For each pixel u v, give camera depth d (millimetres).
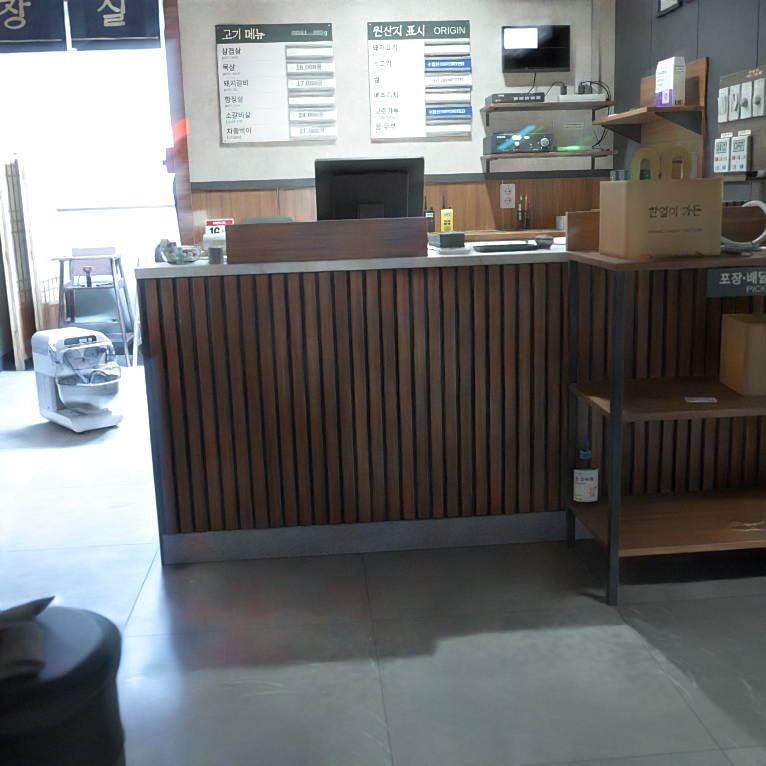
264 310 2677
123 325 6135
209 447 2748
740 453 2887
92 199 6414
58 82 6239
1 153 5913
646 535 2500
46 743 1256
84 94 6268
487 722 1925
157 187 6432
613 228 2420
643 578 2602
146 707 2024
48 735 1256
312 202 4531
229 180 4479
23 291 6183
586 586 2564
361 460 2793
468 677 2106
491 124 4522
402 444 2793
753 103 3046
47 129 6295
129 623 2430
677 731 1869
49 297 6227
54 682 1265
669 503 2743
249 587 2631
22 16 4284
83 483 3652
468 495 2844
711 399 2462
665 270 2768
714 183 2341
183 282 2643
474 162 4554
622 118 3795
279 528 2826
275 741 1883
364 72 4425
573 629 2317
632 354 2793
